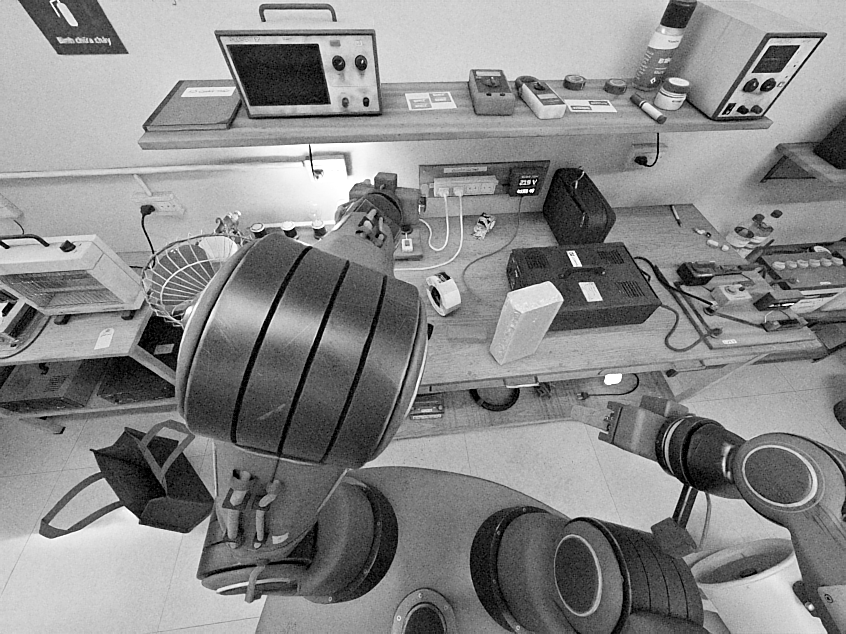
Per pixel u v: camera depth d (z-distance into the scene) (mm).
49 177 982
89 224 1150
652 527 320
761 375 1795
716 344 956
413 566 493
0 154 941
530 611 390
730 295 1013
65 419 1573
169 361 1371
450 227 1250
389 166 1102
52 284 940
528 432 1589
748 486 253
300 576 375
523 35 855
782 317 1019
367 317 127
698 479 296
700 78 807
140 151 977
